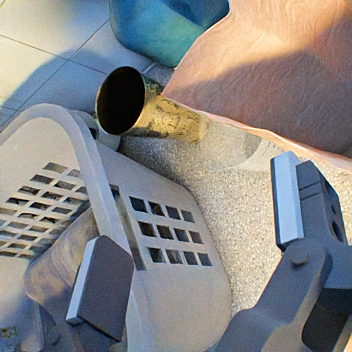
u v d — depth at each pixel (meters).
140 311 0.470
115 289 0.190
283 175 0.148
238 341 0.113
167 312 0.542
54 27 0.721
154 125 0.669
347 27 0.513
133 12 0.588
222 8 0.639
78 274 0.186
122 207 0.784
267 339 0.109
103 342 0.176
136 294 0.477
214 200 0.752
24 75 0.794
